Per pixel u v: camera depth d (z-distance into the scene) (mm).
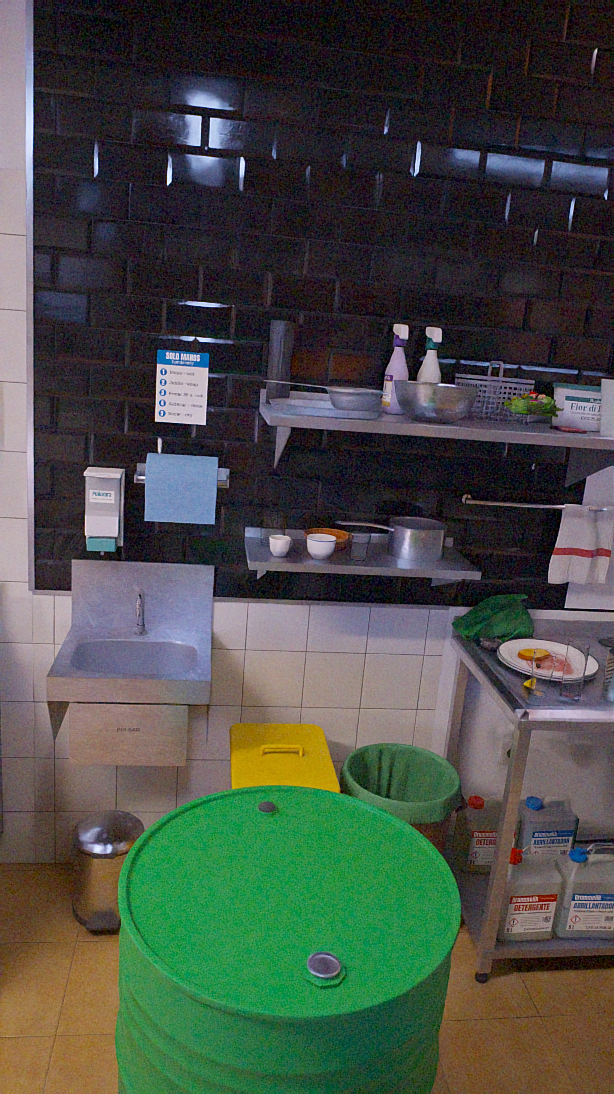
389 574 2231
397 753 2529
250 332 2300
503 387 2415
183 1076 1154
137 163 2146
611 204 2337
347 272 2291
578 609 2674
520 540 2580
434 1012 1232
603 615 2691
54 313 2218
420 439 2448
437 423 2115
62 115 2092
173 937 1208
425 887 1373
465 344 2389
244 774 2217
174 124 2133
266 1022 1084
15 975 2191
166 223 2198
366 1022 1114
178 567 2443
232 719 2614
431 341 2286
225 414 2352
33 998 2120
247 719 2621
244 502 2430
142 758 2173
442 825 2288
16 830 2619
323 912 1291
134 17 2056
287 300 2290
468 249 2319
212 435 2364
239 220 2217
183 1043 1136
